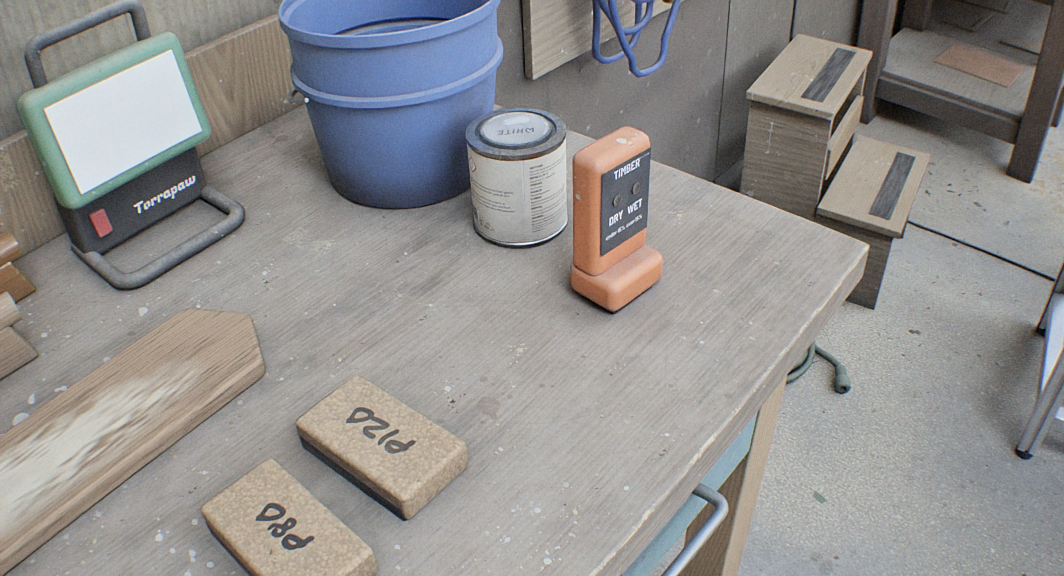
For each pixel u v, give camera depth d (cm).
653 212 80.6
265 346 67.8
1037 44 278.3
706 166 206.1
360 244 78.3
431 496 55.0
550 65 137.7
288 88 98.8
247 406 62.6
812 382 180.4
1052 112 224.2
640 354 65.7
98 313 71.9
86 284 75.3
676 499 57.6
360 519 54.4
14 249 71.1
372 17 87.4
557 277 73.5
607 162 61.8
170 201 82.0
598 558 51.6
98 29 78.6
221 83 91.0
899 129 267.2
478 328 68.7
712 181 212.9
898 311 197.1
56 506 52.9
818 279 72.0
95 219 75.2
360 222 81.1
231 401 63.1
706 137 199.9
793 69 190.4
